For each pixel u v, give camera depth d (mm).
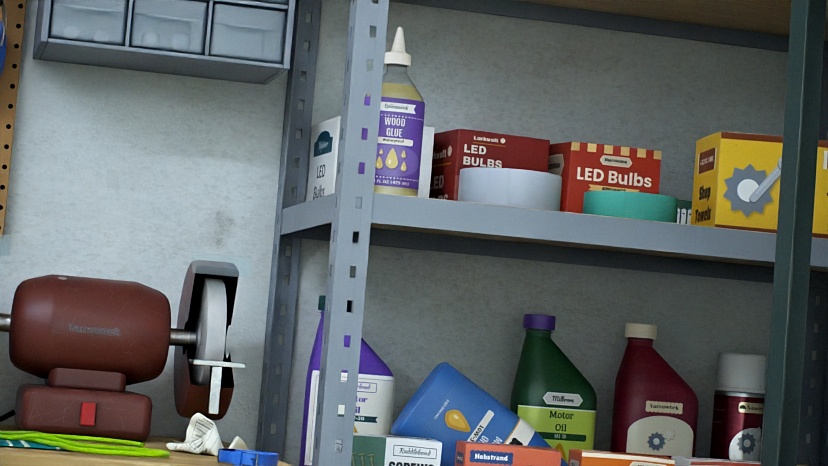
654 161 2566
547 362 2542
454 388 2420
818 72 1918
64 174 2530
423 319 2632
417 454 2270
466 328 2645
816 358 2753
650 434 2567
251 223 2584
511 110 2675
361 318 2198
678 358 2714
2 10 2479
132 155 2551
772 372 1880
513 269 2665
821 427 2749
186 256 2561
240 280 2577
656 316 2710
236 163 2583
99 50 2408
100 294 2339
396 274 2626
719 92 2748
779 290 1882
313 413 2459
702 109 2741
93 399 2307
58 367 2328
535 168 2541
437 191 2552
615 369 2692
